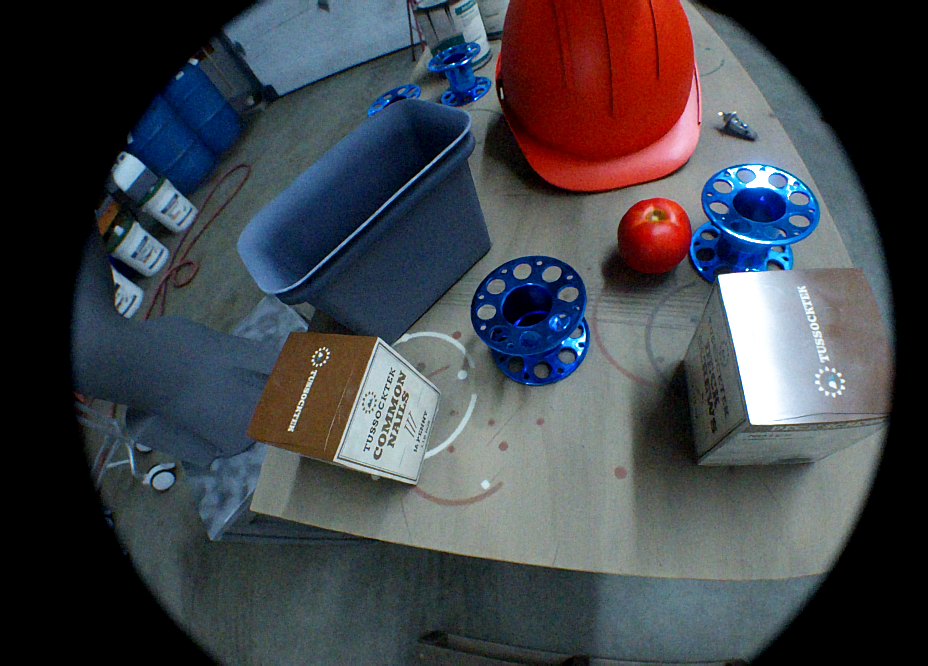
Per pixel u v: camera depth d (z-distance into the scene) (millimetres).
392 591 942
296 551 1076
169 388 489
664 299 303
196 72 2558
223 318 1764
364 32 2642
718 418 190
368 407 231
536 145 394
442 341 354
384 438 248
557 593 830
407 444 277
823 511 200
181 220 2441
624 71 287
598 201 376
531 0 290
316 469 332
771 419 146
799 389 147
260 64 2898
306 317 871
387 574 967
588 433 274
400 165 357
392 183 361
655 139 358
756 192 262
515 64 339
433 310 376
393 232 287
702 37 473
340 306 294
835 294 159
